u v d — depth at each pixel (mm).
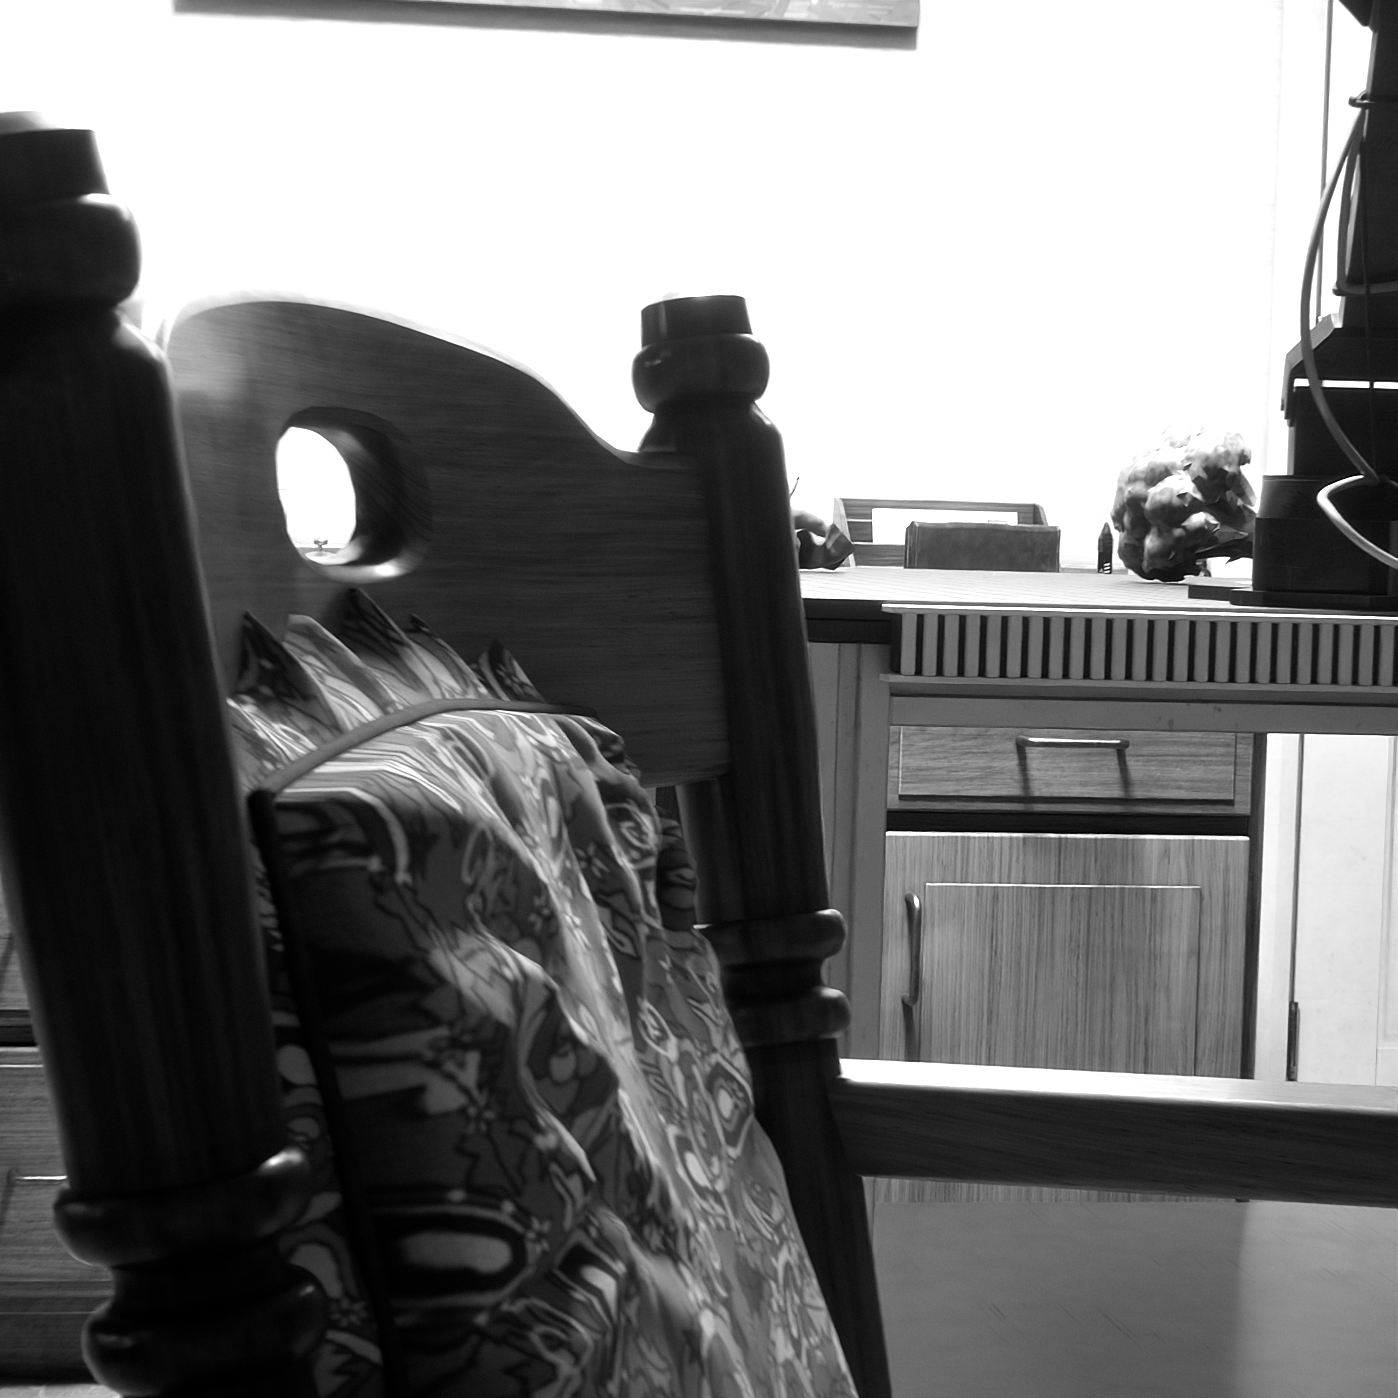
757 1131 954
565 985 805
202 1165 628
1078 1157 1036
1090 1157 1035
